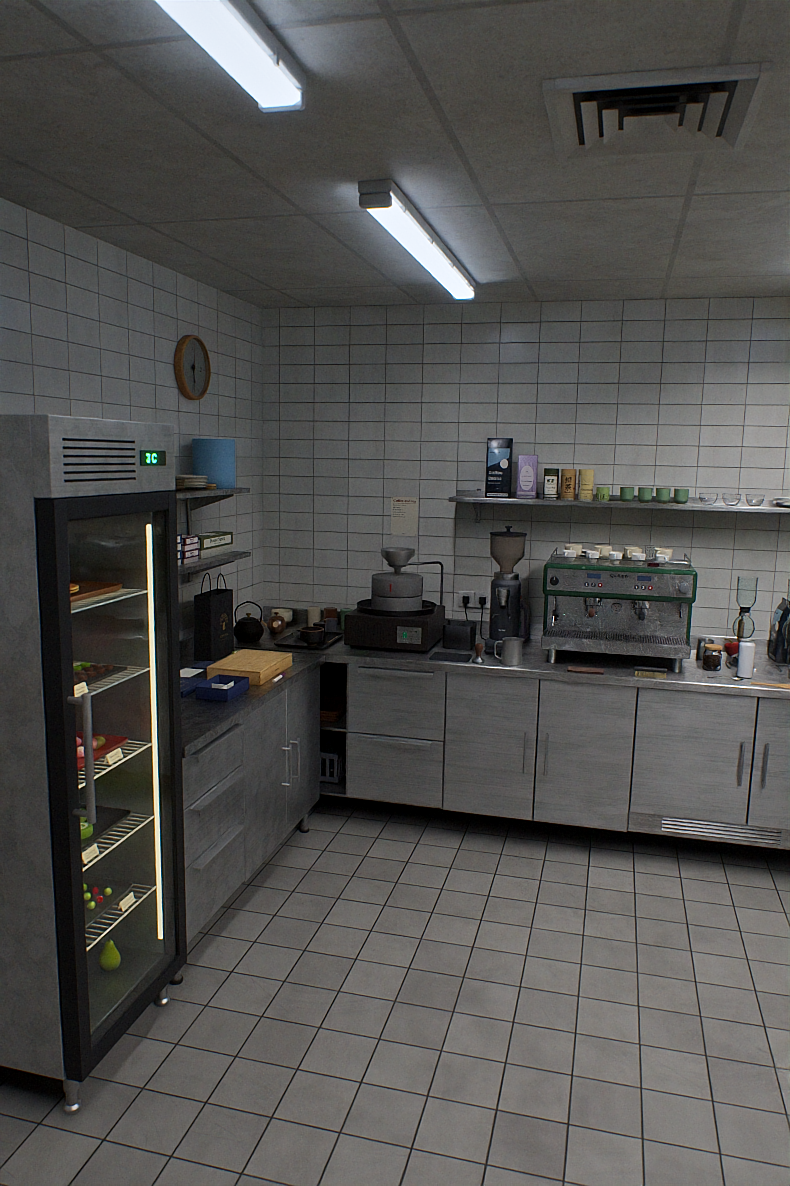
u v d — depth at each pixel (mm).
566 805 3951
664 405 4218
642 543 4344
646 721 3796
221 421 4262
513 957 3166
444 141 2139
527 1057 2633
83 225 3000
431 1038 2712
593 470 4218
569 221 2837
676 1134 2335
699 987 3001
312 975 3032
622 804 3885
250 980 2995
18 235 2763
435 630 4299
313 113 1978
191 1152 2243
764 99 1843
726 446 4176
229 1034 2711
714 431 4179
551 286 3913
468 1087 2501
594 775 3897
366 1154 2250
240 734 3242
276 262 3535
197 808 2885
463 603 4616
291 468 4752
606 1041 2712
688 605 3957
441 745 4059
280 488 4786
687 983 3023
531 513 4461
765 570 4217
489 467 4326
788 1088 2514
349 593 4779
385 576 4275
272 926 3343
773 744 3675
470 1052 2651
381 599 4251
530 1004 2892
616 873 3829
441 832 4218
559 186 2474
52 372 2974
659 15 1505
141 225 2989
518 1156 2253
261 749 3452
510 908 3514
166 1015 2796
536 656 4142
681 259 3331
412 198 2621
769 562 4207
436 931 3332
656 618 4000
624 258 3338
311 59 1705
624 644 3870
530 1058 2629
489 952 3196
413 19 1540
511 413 4409
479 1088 2498
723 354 4116
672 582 3822
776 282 3707
